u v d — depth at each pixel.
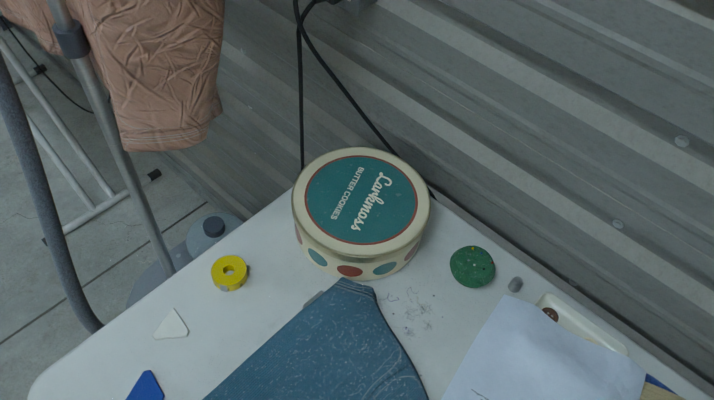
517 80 0.652
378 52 0.792
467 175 0.810
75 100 1.993
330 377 0.657
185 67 0.557
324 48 0.900
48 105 1.598
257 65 1.093
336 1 0.690
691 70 0.506
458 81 0.715
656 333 0.726
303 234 0.728
